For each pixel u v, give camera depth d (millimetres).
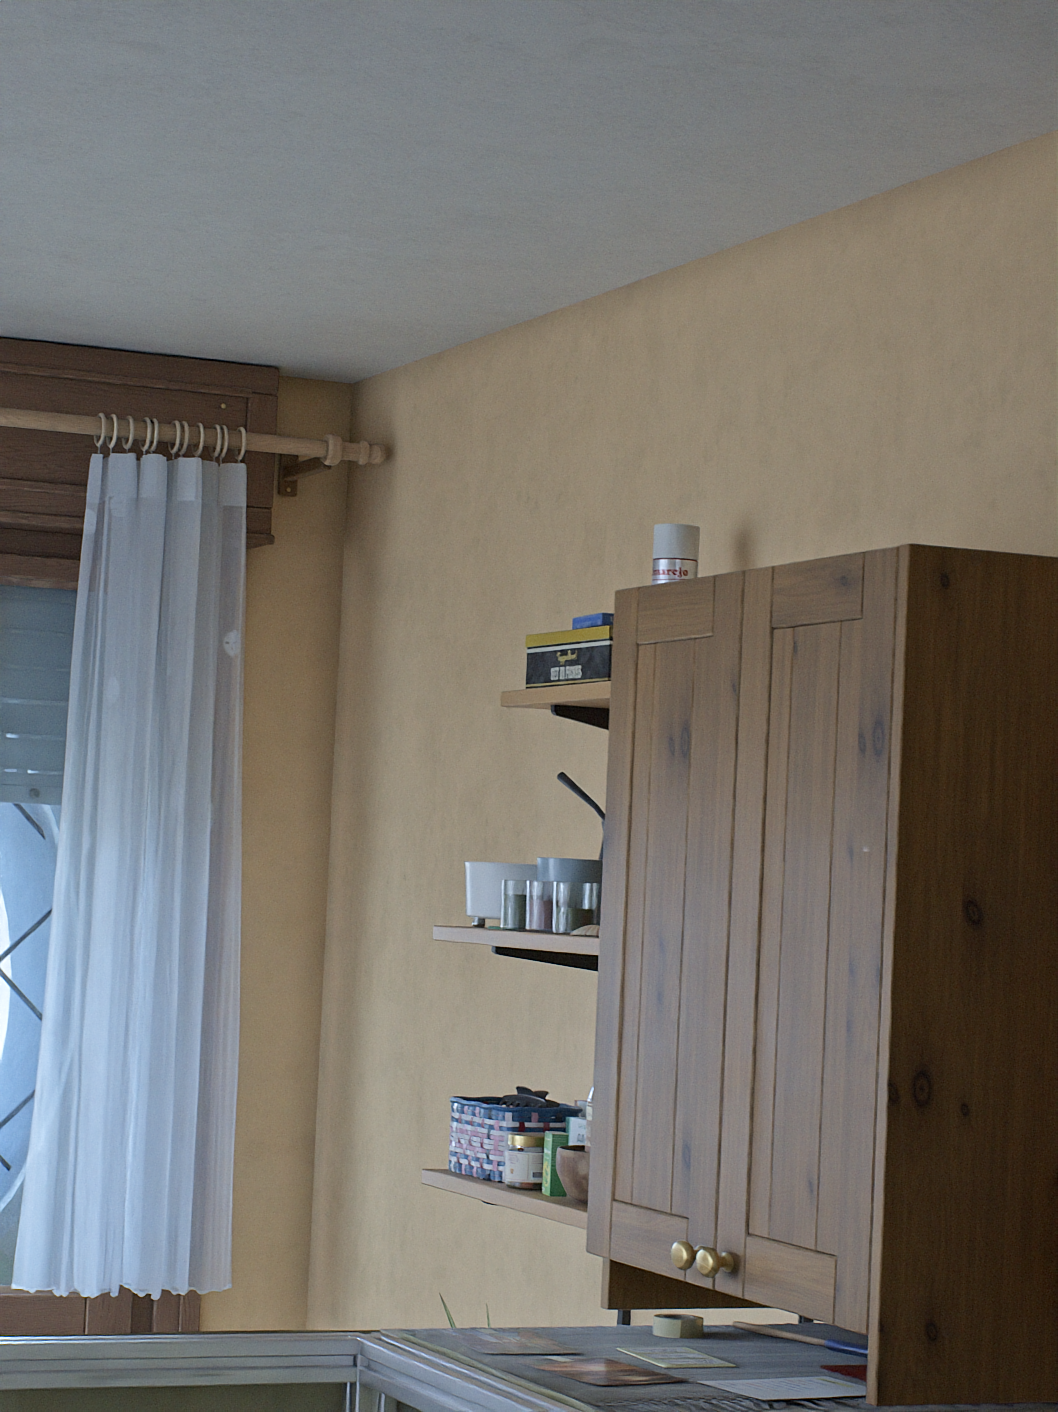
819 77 3244
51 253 4364
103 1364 2866
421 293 4537
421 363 5100
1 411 4928
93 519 4992
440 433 5005
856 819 2978
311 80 3350
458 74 3297
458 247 4196
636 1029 3386
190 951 5234
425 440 5062
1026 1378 2941
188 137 3636
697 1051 3247
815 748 3064
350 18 3101
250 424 5214
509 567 4716
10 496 5054
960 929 2930
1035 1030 2957
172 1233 5207
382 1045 5066
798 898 3076
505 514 4743
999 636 2956
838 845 3011
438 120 3501
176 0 3065
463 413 4921
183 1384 2886
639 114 3433
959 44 3095
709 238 4066
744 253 4076
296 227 4114
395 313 4707
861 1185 2926
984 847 2942
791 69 3217
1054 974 2967
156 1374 2876
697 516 4152
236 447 5080
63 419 4965
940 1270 2910
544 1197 3889
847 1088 2961
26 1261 4931
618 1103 3417
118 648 4959
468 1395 2715
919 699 2921
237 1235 5263
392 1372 2899
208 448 5191
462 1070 4758
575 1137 4046
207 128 3588
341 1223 5184
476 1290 4657
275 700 5319
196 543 5021
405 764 5052
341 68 3295
